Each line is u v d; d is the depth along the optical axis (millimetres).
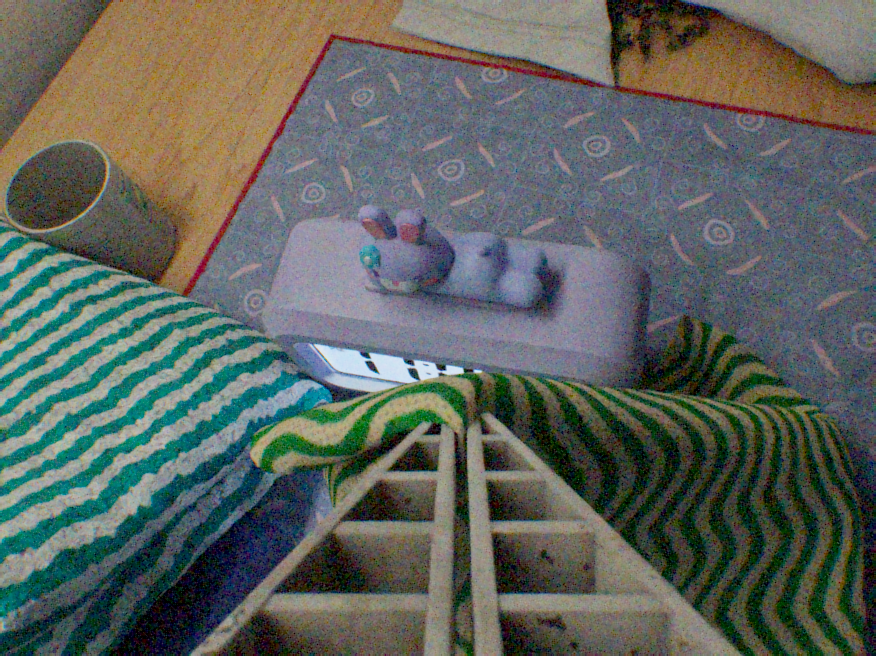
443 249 194
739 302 281
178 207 349
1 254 272
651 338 281
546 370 205
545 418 139
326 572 79
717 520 193
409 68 363
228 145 362
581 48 337
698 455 173
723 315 280
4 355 244
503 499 95
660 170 313
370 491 92
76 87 399
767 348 272
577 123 332
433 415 118
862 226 286
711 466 178
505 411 131
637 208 307
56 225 322
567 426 144
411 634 65
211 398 235
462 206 321
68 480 201
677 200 305
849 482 220
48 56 420
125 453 212
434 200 325
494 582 68
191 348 252
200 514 234
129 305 266
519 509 95
